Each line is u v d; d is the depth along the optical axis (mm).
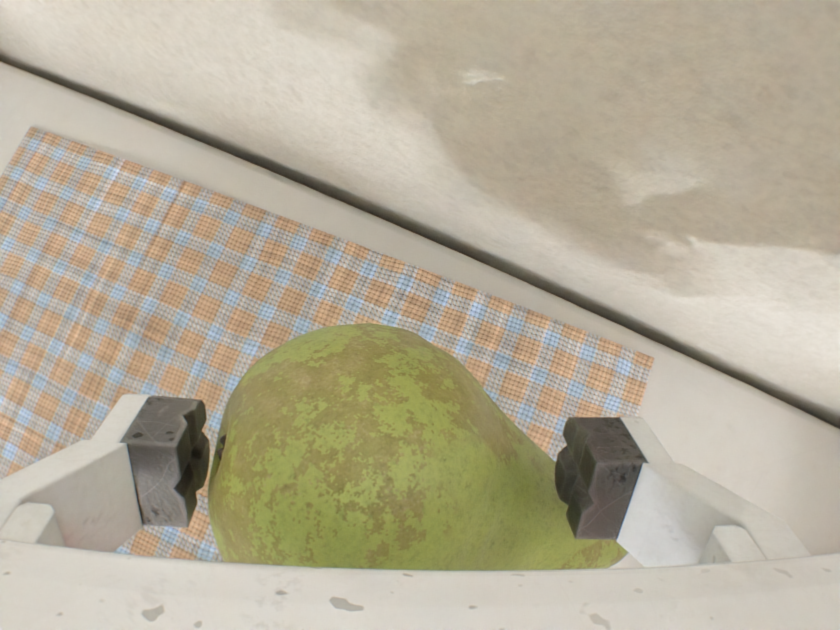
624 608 58
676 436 196
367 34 126
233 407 101
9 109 217
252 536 87
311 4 123
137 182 209
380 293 202
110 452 86
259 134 200
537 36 105
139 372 193
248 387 101
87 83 221
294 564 85
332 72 146
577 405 196
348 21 124
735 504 87
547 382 197
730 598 59
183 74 180
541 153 140
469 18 108
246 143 213
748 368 202
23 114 216
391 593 58
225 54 158
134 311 197
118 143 214
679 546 92
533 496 112
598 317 206
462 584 60
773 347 178
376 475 86
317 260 204
